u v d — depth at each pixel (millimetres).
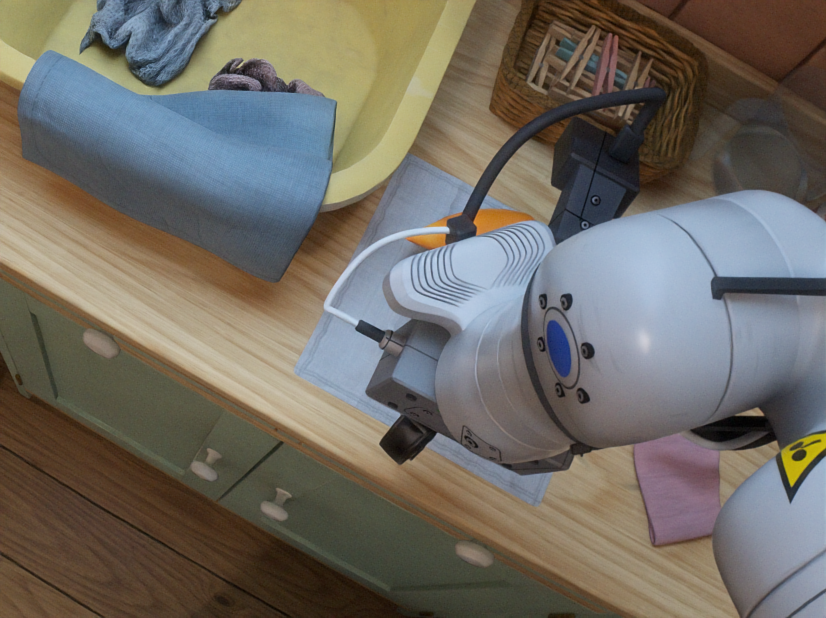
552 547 598
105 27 742
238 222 564
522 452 374
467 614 1086
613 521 603
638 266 236
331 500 970
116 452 1493
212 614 1383
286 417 643
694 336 225
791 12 645
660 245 239
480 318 399
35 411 1523
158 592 1399
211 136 563
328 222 704
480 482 619
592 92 693
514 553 601
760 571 191
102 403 1224
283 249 573
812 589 175
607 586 584
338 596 1389
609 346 237
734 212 245
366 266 688
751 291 223
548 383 285
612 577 586
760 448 618
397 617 1371
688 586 579
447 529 783
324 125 655
